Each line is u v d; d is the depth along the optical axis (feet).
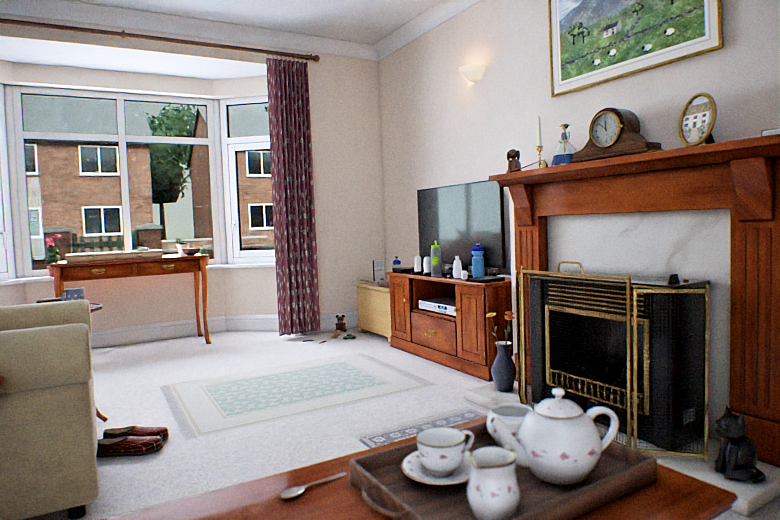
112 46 12.064
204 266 13.729
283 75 13.940
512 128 9.291
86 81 13.498
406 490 2.868
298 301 14.326
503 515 2.476
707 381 5.768
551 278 7.542
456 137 12.608
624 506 2.657
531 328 7.990
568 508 2.537
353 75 15.217
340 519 2.653
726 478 5.413
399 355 11.927
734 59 6.020
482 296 9.687
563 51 8.119
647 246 7.099
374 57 15.514
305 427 7.799
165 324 14.633
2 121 12.792
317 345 13.239
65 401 5.235
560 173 7.700
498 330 9.776
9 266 12.933
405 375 10.288
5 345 4.877
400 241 15.156
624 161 6.658
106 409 8.846
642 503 2.675
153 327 14.462
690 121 6.252
